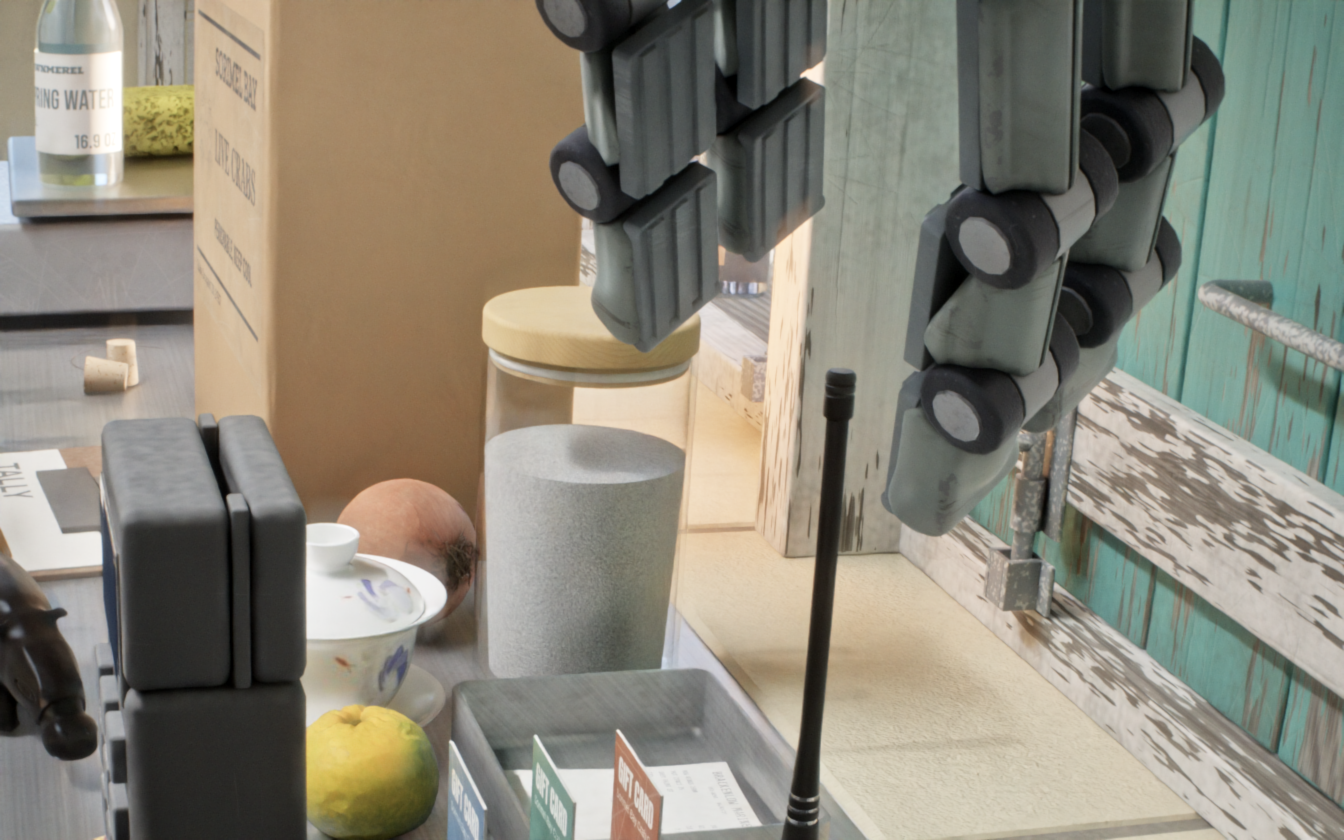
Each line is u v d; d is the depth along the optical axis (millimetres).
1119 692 1006
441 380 1145
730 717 948
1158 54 281
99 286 1621
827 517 542
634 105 315
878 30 1121
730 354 1527
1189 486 938
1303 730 894
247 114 1123
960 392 303
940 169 1162
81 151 1591
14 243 1590
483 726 959
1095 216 282
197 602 501
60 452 1329
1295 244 873
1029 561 1067
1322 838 855
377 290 1115
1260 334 905
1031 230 273
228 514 502
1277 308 890
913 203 1165
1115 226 306
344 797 847
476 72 1086
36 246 1595
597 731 976
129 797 520
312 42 1054
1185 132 291
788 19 333
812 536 1227
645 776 734
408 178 1097
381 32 1063
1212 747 934
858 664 1087
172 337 1623
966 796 951
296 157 1074
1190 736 947
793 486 1211
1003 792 956
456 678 1041
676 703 982
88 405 1443
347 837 861
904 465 324
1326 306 855
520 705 960
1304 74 854
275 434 1128
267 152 1073
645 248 339
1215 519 919
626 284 346
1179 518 948
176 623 501
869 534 1237
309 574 934
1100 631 1059
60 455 1324
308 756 855
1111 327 315
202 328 1348
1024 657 1100
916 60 1133
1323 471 870
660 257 342
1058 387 311
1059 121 266
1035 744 1007
